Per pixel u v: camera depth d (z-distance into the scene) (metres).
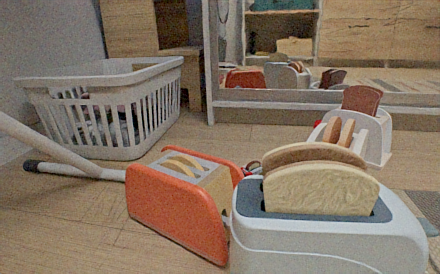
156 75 0.656
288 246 0.204
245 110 0.837
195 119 0.911
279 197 0.209
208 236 0.314
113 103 0.536
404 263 0.197
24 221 0.419
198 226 0.318
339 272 0.208
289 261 0.210
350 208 0.204
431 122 0.723
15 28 0.633
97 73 0.866
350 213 0.206
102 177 0.528
